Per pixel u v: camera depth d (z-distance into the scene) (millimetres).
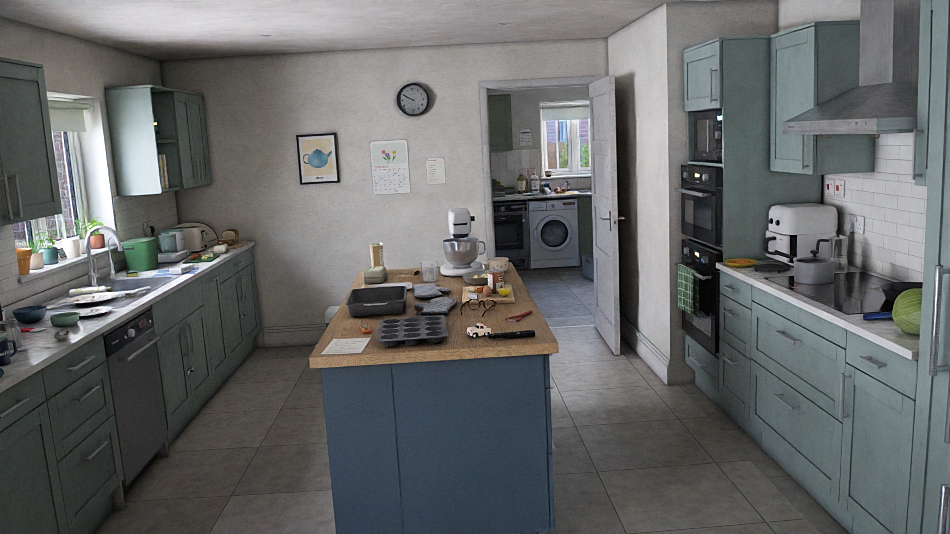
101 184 4893
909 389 2445
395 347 2769
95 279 4387
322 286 6287
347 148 6106
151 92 5280
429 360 2711
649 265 5215
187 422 4605
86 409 3209
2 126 3149
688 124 4584
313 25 4652
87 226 4625
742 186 4074
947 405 2041
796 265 3481
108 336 3443
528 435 2809
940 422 2301
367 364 2703
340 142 6095
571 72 6085
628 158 5621
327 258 6249
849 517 2994
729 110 4001
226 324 5336
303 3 3910
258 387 5281
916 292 2518
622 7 4576
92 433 3238
